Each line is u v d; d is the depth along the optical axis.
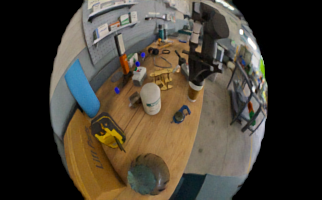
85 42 0.234
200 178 0.203
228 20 1.032
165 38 0.935
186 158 0.214
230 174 0.477
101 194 0.050
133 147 0.248
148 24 0.668
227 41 1.715
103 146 0.239
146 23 0.637
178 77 0.445
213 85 1.690
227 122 1.084
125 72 0.451
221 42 1.970
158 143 0.254
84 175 0.059
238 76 2.019
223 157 0.746
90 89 0.282
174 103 0.345
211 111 1.288
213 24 0.097
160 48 0.678
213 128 1.093
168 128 0.283
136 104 0.340
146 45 0.797
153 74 0.372
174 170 0.196
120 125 0.298
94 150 0.156
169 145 0.247
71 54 0.159
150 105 0.277
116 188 0.107
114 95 0.401
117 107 0.352
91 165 0.092
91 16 0.141
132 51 0.653
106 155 0.216
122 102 0.368
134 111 0.334
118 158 0.219
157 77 0.455
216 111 1.270
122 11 0.347
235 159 0.597
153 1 0.529
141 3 0.436
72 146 0.090
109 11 0.257
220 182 0.128
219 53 1.230
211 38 0.156
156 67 0.519
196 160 0.864
